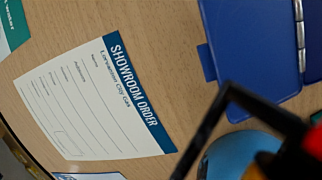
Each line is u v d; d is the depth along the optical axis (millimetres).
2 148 666
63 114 139
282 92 141
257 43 119
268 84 133
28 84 120
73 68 125
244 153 129
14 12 93
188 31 131
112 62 129
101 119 146
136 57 132
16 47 104
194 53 138
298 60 136
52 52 117
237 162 124
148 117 152
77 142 154
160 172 184
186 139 167
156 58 135
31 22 103
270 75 131
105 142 157
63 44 117
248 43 117
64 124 143
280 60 130
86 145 157
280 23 121
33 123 138
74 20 113
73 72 126
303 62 135
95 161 169
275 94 139
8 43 100
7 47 101
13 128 136
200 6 96
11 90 118
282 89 140
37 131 143
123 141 159
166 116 155
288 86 142
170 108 152
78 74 128
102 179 181
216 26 106
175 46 134
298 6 118
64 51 119
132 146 163
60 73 124
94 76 131
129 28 124
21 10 95
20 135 142
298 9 119
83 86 132
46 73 121
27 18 100
